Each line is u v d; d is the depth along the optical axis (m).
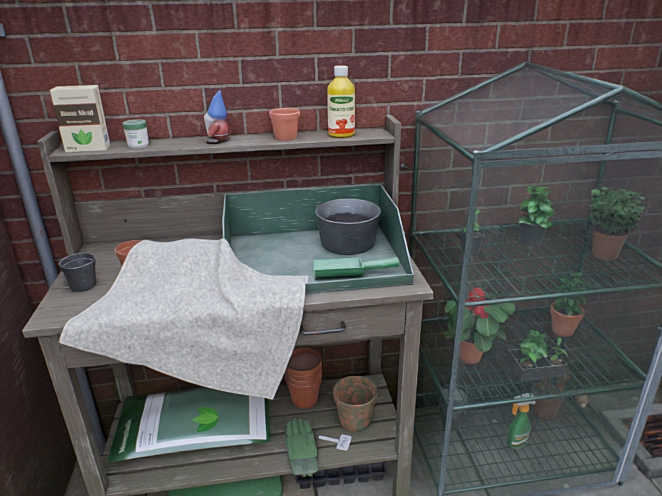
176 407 1.750
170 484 1.594
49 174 1.478
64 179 1.567
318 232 1.734
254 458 1.678
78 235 1.647
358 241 1.562
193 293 1.363
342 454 1.687
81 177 1.615
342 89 1.517
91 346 1.292
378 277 1.403
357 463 1.667
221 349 1.354
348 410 1.709
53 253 1.708
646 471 1.901
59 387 1.370
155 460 1.677
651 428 2.102
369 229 1.559
